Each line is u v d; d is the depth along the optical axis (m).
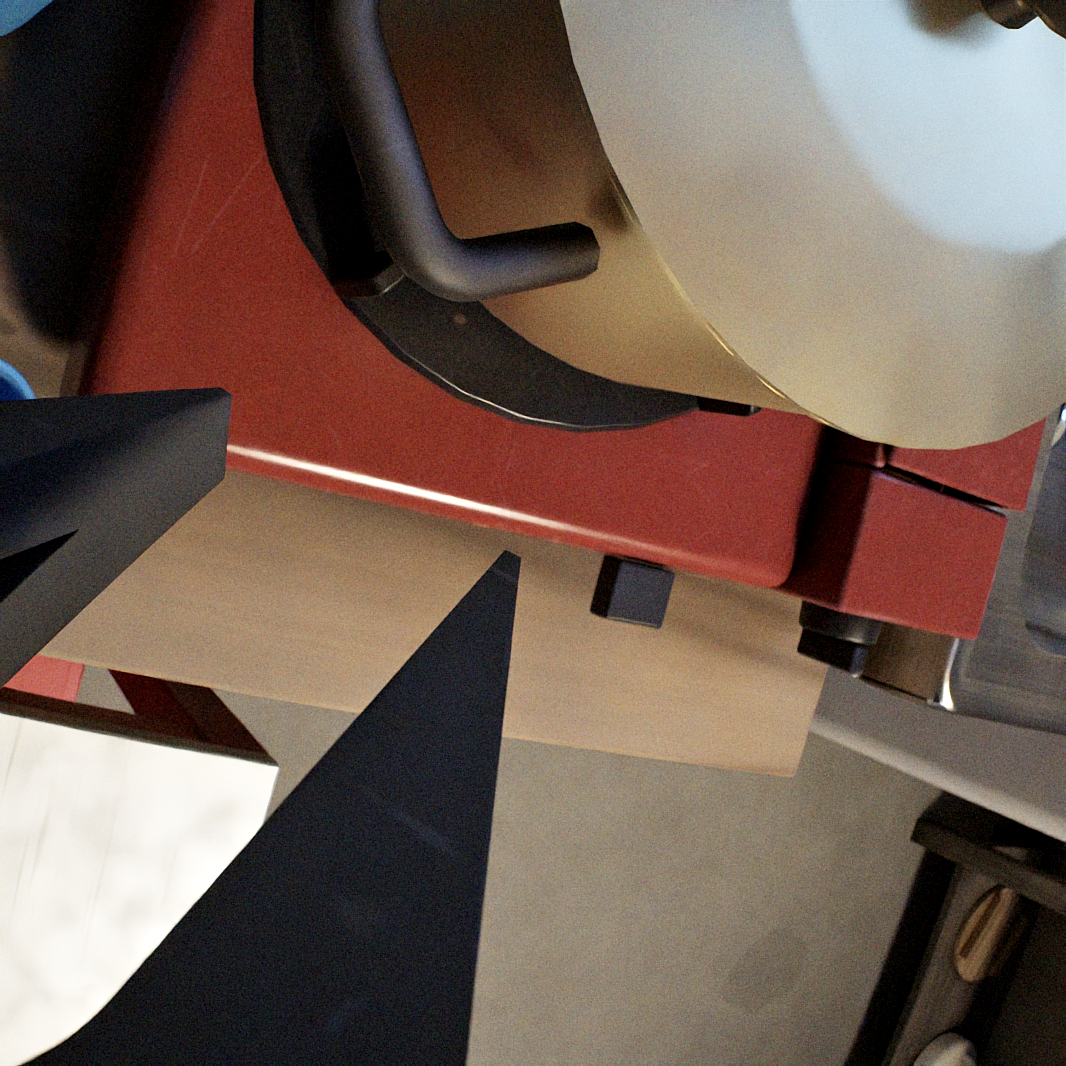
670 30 0.188
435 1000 0.058
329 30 0.174
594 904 1.522
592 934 1.530
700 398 0.374
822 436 0.413
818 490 0.419
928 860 1.882
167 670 0.373
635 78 0.188
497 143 0.225
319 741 1.280
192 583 0.372
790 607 0.508
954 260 0.225
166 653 0.372
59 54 0.320
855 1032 1.876
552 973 1.507
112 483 0.097
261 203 0.297
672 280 0.203
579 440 0.360
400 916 0.062
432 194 0.188
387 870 0.065
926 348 0.230
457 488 0.341
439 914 0.063
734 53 0.192
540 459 0.354
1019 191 0.230
